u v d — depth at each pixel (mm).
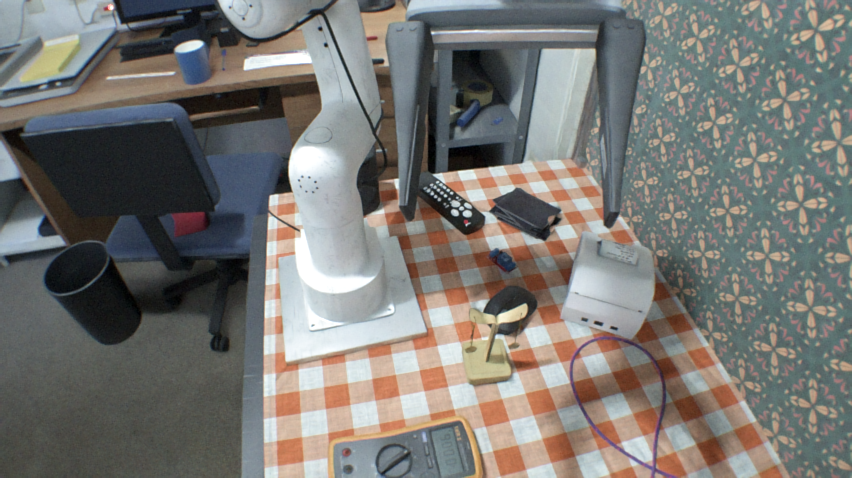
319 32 526
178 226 1183
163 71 1223
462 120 1488
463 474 503
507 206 848
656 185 754
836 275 442
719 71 572
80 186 909
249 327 682
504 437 571
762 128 519
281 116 1863
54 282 1278
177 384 1332
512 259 791
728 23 538
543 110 1386
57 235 1637
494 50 1738
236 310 1542
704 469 534
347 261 616
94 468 1120
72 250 1331
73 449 1150
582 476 535
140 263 1677
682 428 576
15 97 1092
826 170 439
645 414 592
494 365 626
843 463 436
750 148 544
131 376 1338
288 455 546
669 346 669
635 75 241
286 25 416
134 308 1443
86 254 1367
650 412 594
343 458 512
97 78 1211
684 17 615
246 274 1504
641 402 605
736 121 560
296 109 1289
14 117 1067
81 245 1342
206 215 1211
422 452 521
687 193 680
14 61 1233
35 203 1757
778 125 494
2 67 1184
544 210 842
